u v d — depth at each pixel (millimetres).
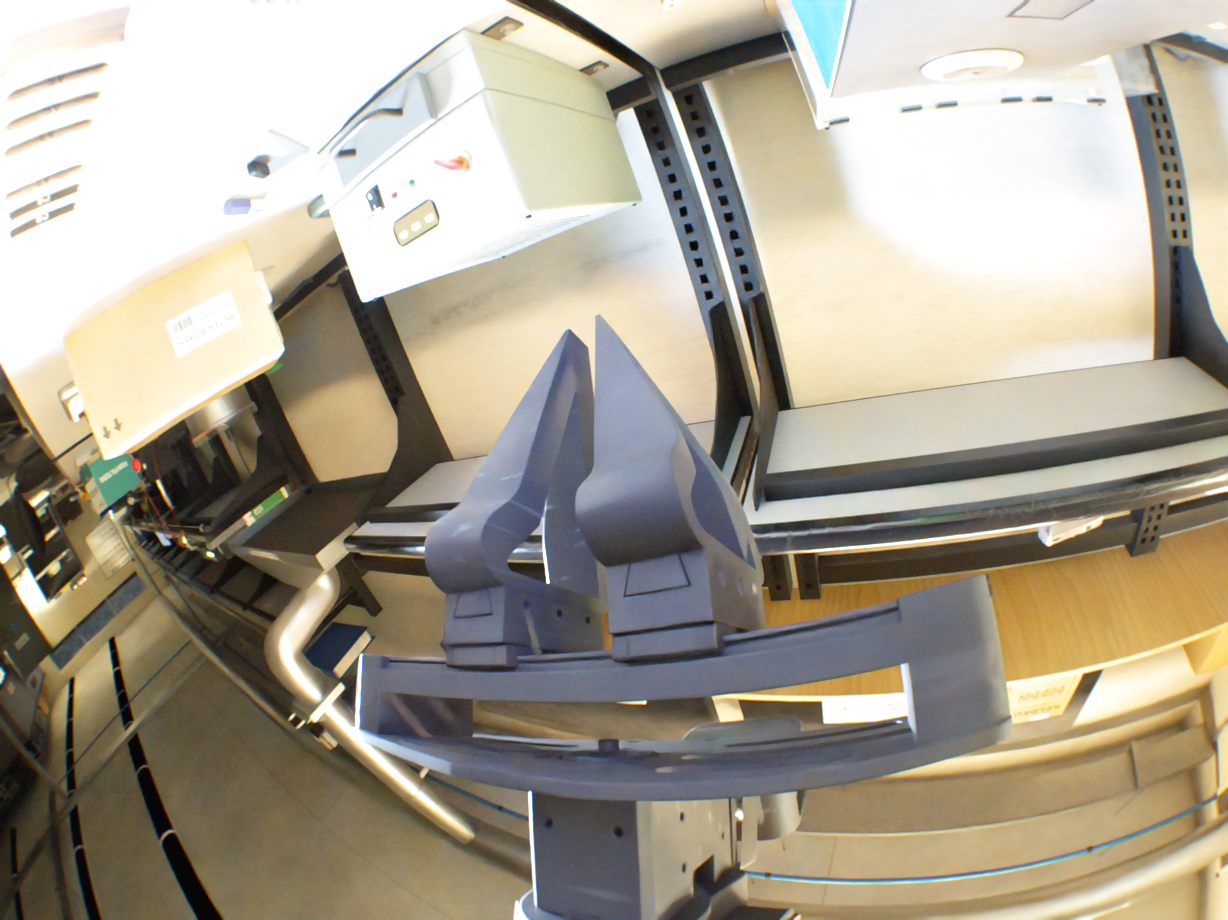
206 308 443
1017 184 500
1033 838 803
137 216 238
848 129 579
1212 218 290
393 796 1496
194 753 2251
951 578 856
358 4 182
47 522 4055
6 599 2376
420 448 1019
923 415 545
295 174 388
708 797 52
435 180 342
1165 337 385
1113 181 401
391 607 1904
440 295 1008
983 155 505
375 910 1237
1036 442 369
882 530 403
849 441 558
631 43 401
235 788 1936
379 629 2116
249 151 279
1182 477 239
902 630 57
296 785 1972
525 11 277
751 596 96
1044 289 555
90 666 4087
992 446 397
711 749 87
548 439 119
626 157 517
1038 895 487
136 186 201
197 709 2780
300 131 308
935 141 530
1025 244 539
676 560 79
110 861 999
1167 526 481
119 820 1424
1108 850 548
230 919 1002
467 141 316
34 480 1433
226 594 1961
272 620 1554
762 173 666
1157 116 233
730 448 652
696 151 570
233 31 135
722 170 572
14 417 1157
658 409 96
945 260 615
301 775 2048
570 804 75
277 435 1356
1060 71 58
